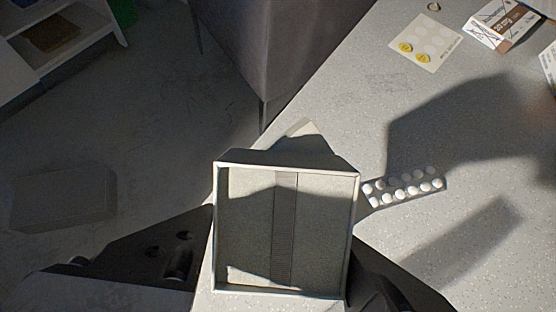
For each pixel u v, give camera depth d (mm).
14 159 1238
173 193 1229
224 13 1009
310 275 130
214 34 1214
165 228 111
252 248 129
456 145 337
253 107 1472
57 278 74
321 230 125
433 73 388
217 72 1559
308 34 928
